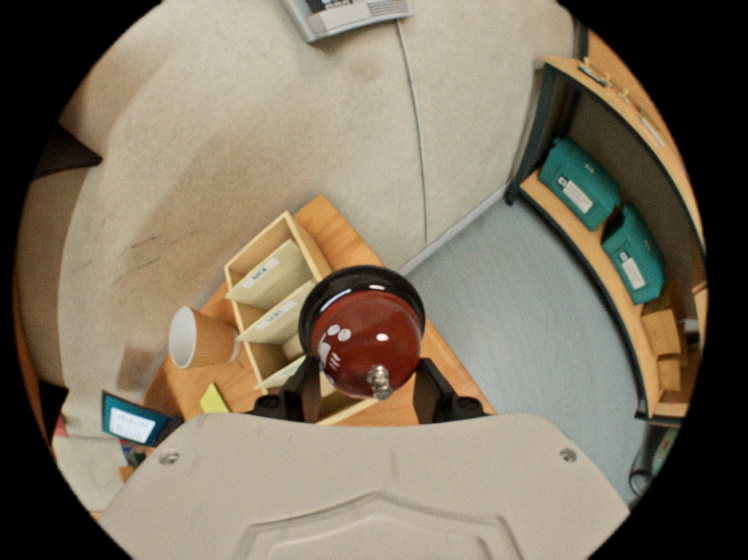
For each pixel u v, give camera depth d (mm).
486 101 386
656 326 278
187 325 312
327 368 102
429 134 424
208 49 91
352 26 119
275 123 247
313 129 291
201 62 102
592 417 543
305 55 171
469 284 968
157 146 154
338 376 99
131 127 101
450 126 427
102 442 354
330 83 231
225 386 348
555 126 679
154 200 206
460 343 914
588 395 599
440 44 207
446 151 505
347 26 118
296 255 274
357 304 107
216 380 358
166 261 295
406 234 769
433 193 648
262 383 210
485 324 900
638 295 404
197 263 351
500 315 887
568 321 753
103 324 235
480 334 896
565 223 691
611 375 555
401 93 298
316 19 101
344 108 283
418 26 164
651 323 319
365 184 465
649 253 303
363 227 594
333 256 347
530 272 882
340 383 101
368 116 318
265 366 257
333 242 354
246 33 99
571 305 764
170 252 290
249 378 336
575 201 627
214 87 146
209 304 414
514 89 363
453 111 385
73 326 154
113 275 213
